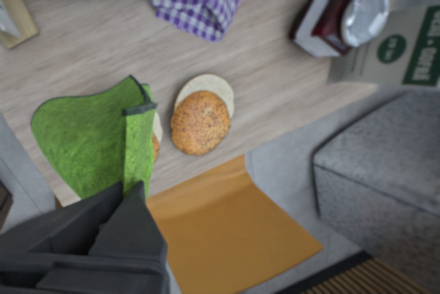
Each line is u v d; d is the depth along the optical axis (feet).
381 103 4.813
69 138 0.762
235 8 1.193
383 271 6.564
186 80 1.306
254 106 1.477
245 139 1.570
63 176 0.752
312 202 5.675
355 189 4.289
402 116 4.279
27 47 1.071
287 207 5.543
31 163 3.682
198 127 1.284
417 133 3.896
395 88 4.726
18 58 1.082
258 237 2.305
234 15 1.216
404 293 6.018
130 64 1.203
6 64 1.081
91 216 0.329
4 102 1.146
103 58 1.163
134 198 0.344
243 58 1.326
